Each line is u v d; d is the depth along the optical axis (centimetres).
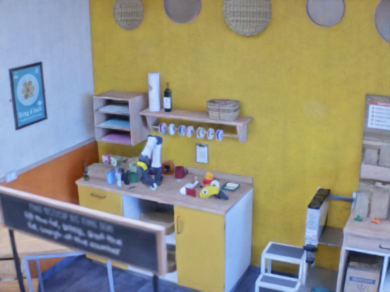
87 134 483.0
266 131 410.0
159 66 440.2
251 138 418.3
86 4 453.9
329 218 404.9
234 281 420.0
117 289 432.5
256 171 424.8
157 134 462.0
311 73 378.0
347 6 349.7
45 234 183.9
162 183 434.5
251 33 386.1
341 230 394.6
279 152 409.8
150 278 446.0
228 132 426.9
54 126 438.1
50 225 180.9
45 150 431.1
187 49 422.4
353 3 346.9
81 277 451.1
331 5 353.4
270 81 395.9
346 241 344.6
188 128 430.3
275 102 399.0
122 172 440.4
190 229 399.5
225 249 390.7
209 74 419.5
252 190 430.6
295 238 425.2
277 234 432.5
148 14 430.2
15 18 376.9
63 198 460.9
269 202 427.4
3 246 308.4
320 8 358.0
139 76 453.1
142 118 452.1
